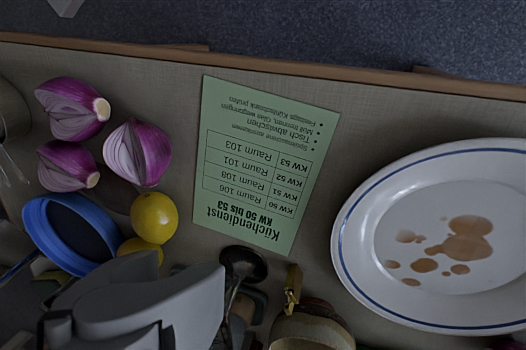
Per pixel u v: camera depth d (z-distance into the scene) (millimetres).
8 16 1136
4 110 329
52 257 480
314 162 285
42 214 456
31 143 392
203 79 273
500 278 289
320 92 251
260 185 318
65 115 294
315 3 827
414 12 774
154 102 303
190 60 269
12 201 480
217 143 306
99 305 169
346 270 320
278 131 279
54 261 479
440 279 310
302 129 271
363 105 246
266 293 415
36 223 460
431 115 235
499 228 263
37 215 455
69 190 337
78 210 389
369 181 255
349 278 324
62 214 451
